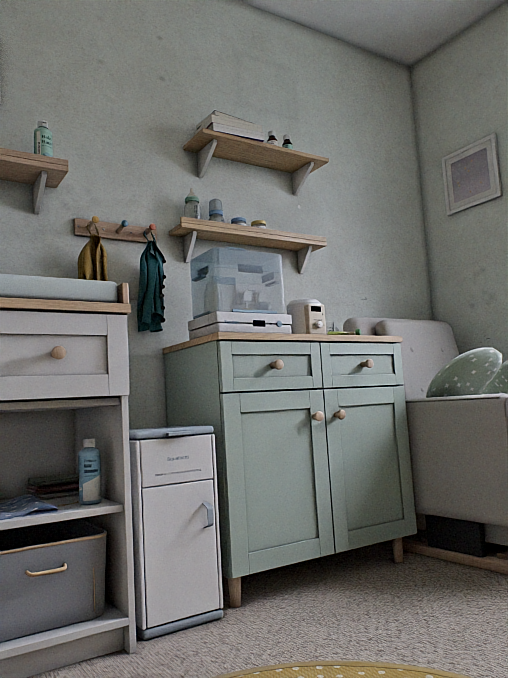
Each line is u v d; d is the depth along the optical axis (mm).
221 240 2323
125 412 1529
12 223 1909
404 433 2153
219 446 1765
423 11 2697
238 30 2529
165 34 2323
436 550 2151
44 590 1411
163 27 2322
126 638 1479
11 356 1383
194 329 2002
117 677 1332
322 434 1943
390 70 3053
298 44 2714
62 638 1377
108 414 1616
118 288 1574
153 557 1568
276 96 2601
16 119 1959
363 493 2018
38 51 2030
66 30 2097
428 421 2100
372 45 2929
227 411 1755
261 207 2476
